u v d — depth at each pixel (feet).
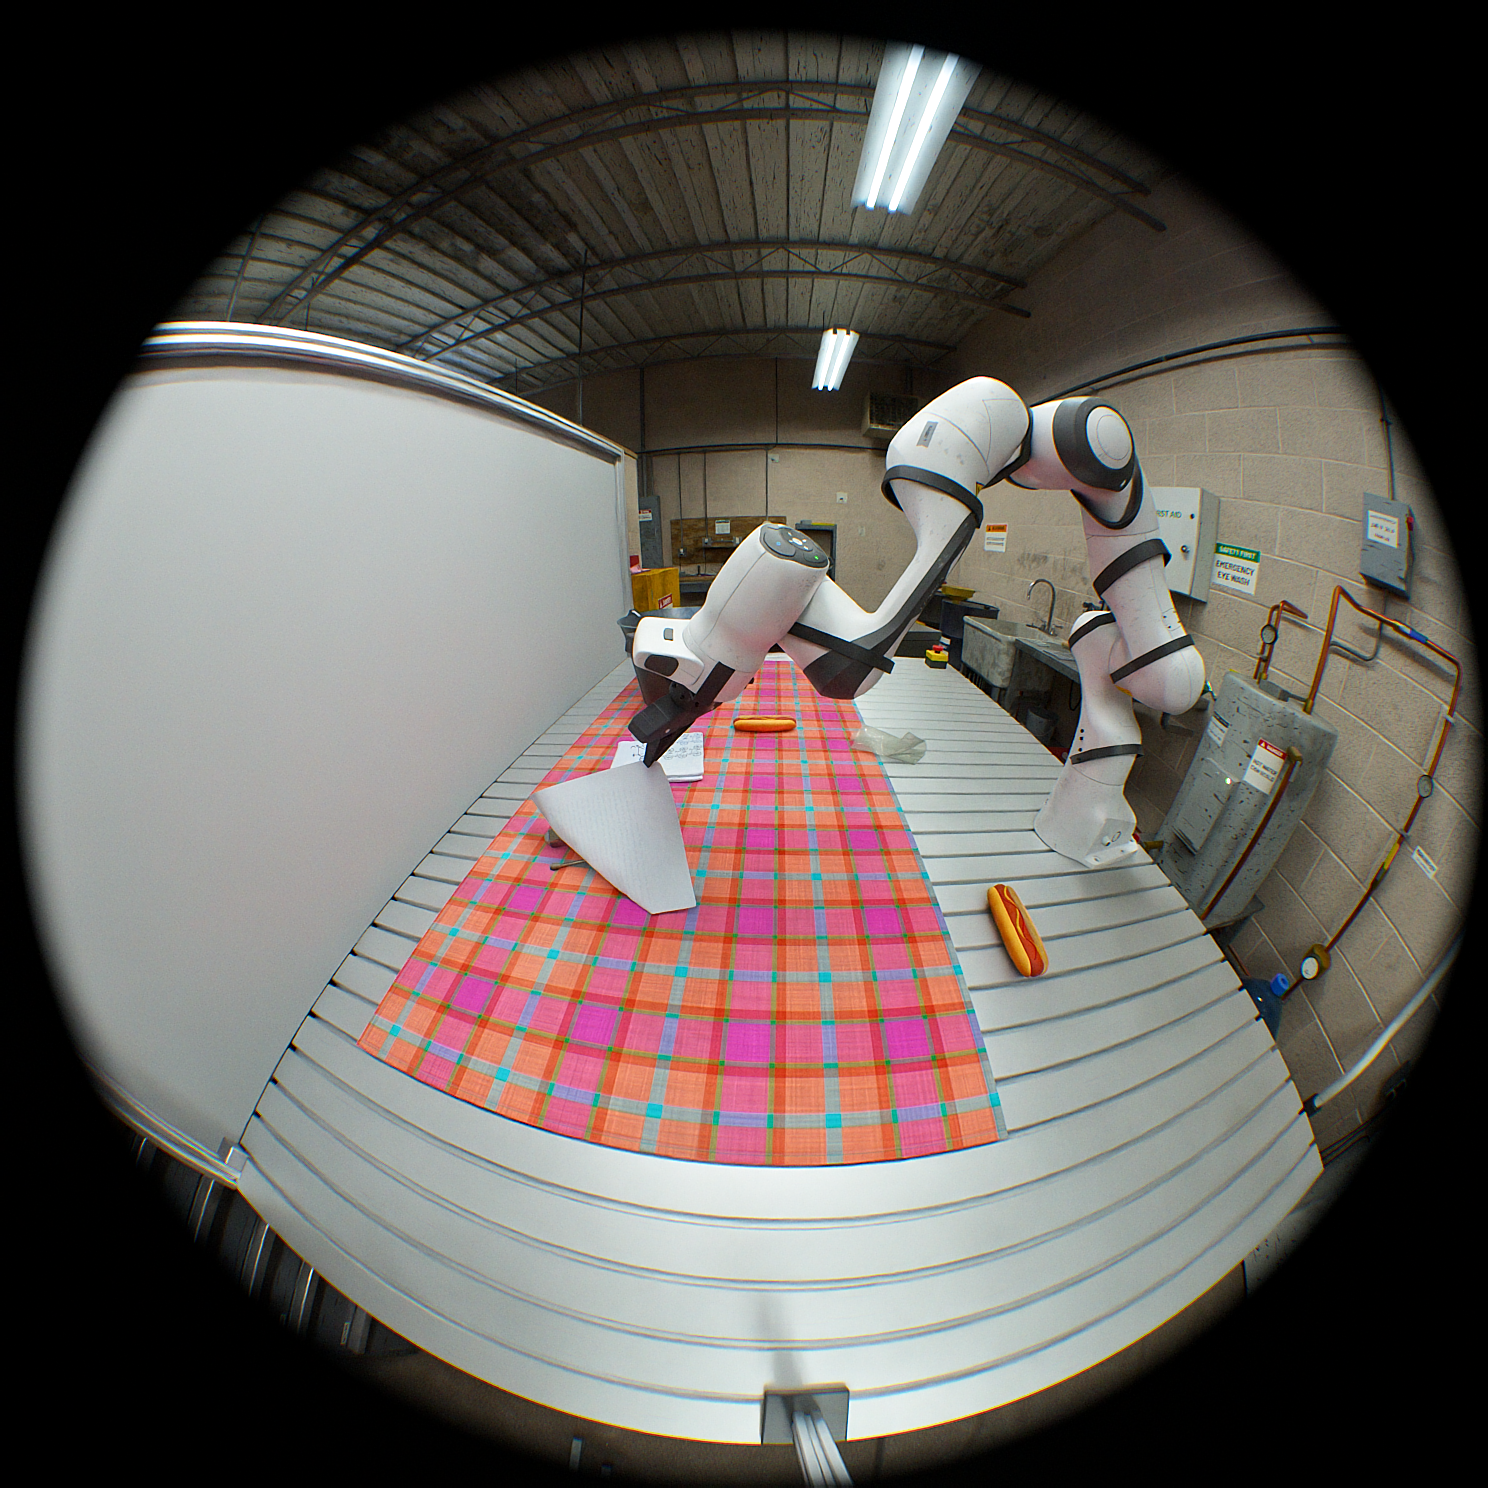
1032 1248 0.434
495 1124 0.825
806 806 2.337
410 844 1.770
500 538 2.373
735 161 2.039
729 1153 0.845
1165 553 1.018
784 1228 0.658
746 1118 0.942
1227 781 2.166
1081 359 3.945
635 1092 1.000
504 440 2.123
